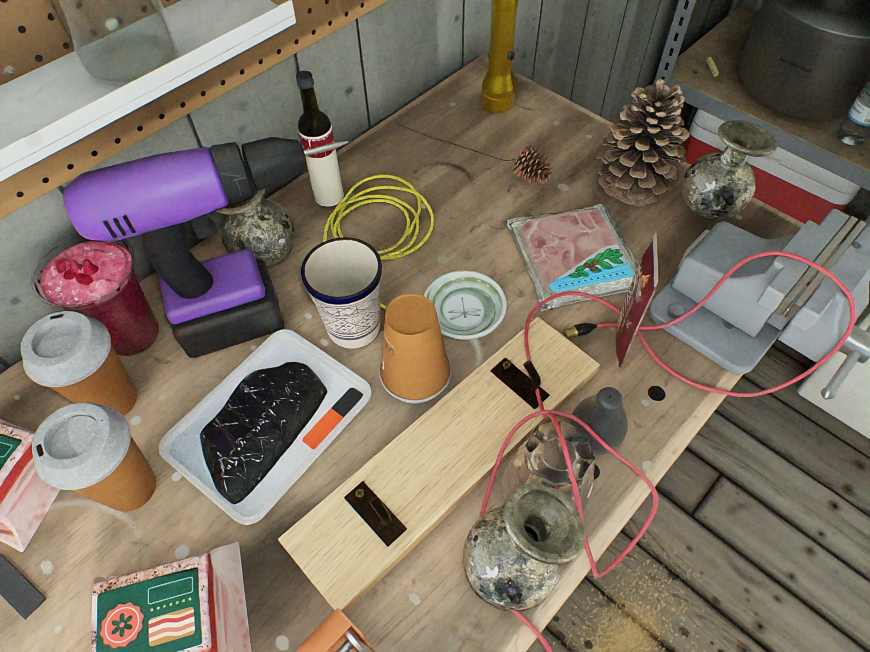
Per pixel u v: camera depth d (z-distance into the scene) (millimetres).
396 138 927
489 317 736
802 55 1384
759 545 1462
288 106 808
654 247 596
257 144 579
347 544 587
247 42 569
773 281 617
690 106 2027
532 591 519
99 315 647
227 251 811
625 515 618
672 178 821
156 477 646
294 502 629
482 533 539
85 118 502
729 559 1446
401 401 690
